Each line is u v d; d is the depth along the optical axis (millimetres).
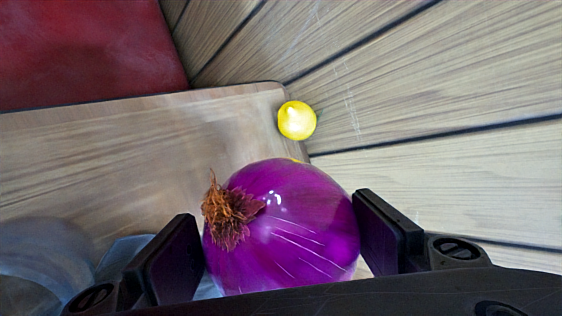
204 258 93
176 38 596
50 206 173
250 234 76
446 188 265
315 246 75
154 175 225
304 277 74
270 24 364
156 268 67
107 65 449
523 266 239
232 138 292
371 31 264
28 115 170
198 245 99
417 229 61
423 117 257
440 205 276
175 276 77
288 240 74
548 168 201
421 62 240
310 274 74
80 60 420
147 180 220
